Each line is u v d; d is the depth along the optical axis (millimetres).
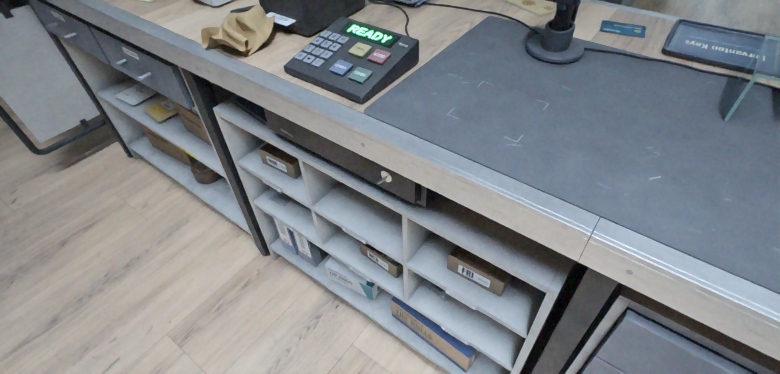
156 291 1401
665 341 546
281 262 1470
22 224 1631
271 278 1425
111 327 1314
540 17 914
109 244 1548
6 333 1312
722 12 2772
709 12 2779
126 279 1438
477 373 1099
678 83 711
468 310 989
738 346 515
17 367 1235
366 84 700
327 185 1036
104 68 1629
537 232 546
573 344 685
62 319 1339
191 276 1439
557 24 748
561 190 542
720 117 641
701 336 526
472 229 741
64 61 1614
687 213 509
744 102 666
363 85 700
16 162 1896
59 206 1693
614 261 495
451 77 744
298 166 1077
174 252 1513
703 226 494
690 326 535
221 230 1580
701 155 581
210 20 954
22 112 1576
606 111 660
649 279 479
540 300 826
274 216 1222
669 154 585
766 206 513
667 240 481
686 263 462
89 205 1692
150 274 1450
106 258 1503
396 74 738
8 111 2189
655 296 489
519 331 784
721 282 444
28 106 1583
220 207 1546
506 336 941
